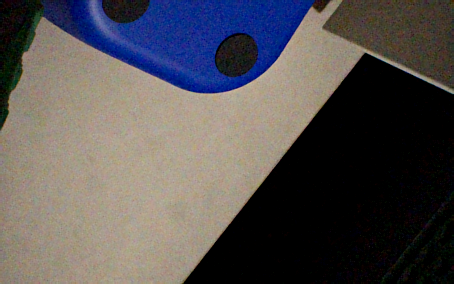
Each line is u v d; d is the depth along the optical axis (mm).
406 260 168
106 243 371
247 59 273
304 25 376
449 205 162
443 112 395
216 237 391
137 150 364
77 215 362
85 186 359
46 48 337
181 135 369
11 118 339
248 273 413
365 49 353
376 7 358
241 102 375
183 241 385
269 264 409
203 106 369
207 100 369
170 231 381
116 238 372
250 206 429
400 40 345
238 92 373
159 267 384
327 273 392
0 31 137
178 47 264
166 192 374
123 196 367
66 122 348
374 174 400
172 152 370
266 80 377
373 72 424
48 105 343
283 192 422
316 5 375
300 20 277
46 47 336
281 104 383
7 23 138
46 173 351
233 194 387
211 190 383
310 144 426
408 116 404
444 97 398
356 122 417
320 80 387
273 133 386
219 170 381
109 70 349
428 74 331
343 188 406
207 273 426
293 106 386
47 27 334
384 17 353
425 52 336
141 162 366
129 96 355
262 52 275
